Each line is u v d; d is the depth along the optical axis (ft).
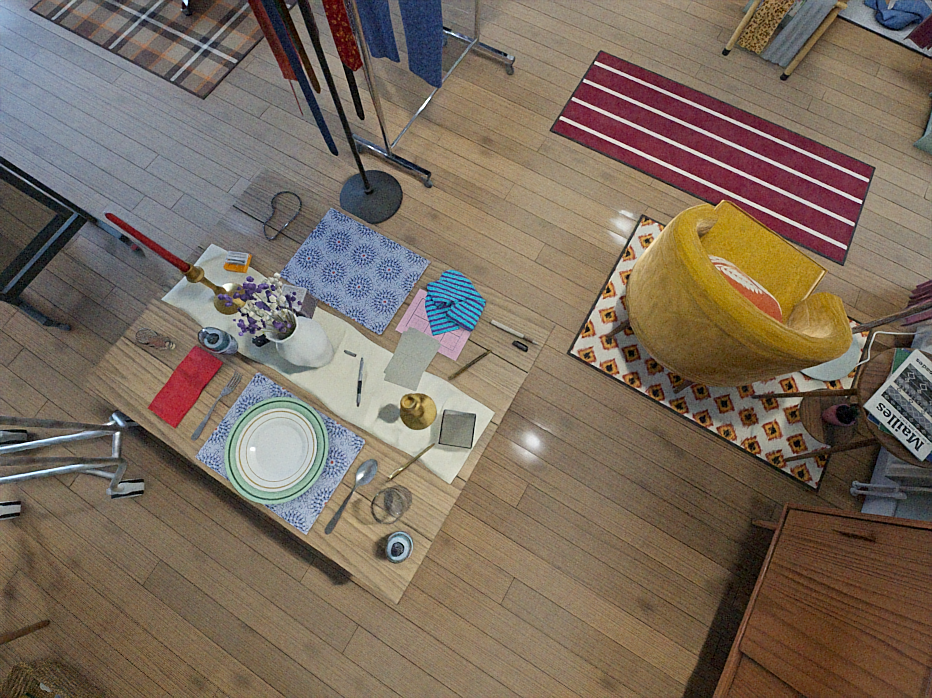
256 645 4.913
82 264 6.299
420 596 5.052
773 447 5.490
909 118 6.981
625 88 7.140
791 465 5.425
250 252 3.633
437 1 4.493
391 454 3.161
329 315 3.464
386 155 6.415
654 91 7.120
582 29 7.543
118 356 3.383
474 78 7.234
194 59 7.383
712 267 3.515
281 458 3.116
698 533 5.227
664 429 5.580
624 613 4.988
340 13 3.692
